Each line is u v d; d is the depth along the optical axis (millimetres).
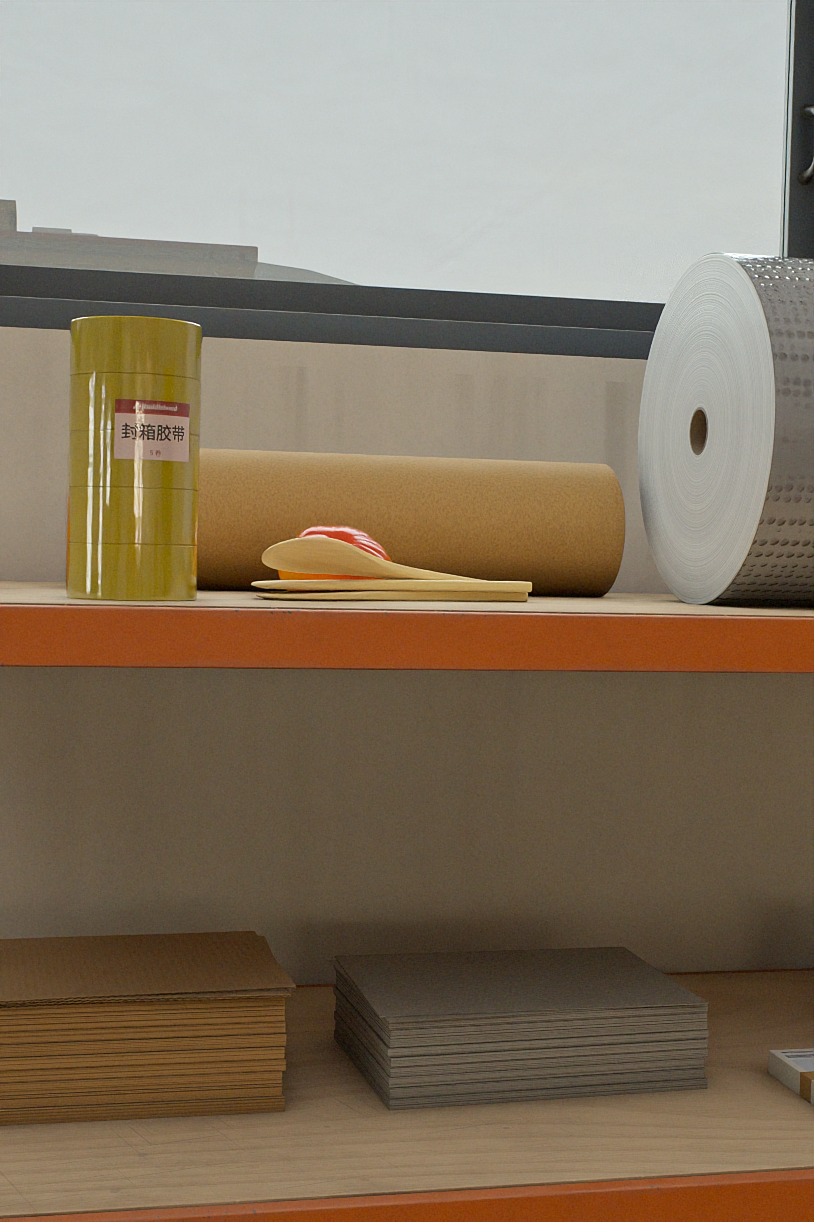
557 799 2135
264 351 2031
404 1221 1388
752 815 2194
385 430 2067
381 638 1363
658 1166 1477
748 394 1591
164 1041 1570
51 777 1997
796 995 2065
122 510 1402
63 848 2003
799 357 1549
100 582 1407
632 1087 1673
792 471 1548
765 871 2201
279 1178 1427
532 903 2134
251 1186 1408
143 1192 1389
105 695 2007
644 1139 1544
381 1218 1383
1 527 1972
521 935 2132
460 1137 1538
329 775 2070
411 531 1775
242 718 2043
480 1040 1632
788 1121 1603
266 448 2036
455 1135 1543
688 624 1420
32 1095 1546
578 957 1863
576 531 1821
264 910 2059
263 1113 1590
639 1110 1625
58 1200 1368
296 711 2058
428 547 1784
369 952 2090
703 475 1695
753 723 2189
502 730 2116
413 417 2074
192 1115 1576
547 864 2136
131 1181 1413
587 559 1833
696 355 1719
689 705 2169
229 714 2040
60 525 1987
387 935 2094
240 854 2050
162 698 2021
